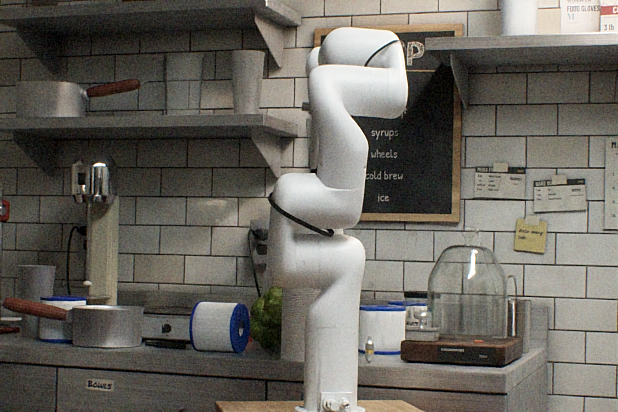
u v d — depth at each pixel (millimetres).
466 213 2916
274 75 3092
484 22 2914
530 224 2856
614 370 2789
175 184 3177
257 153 3102
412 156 2948
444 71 2927
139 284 3204
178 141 3178
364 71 1975
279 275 1986
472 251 2909
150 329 2711
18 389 2571
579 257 2824
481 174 2900
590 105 2825
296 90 3071
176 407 2427
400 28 2967
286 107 3082
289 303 2391
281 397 2372
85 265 3260
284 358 2399
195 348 2519
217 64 3146
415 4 2973
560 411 2828
